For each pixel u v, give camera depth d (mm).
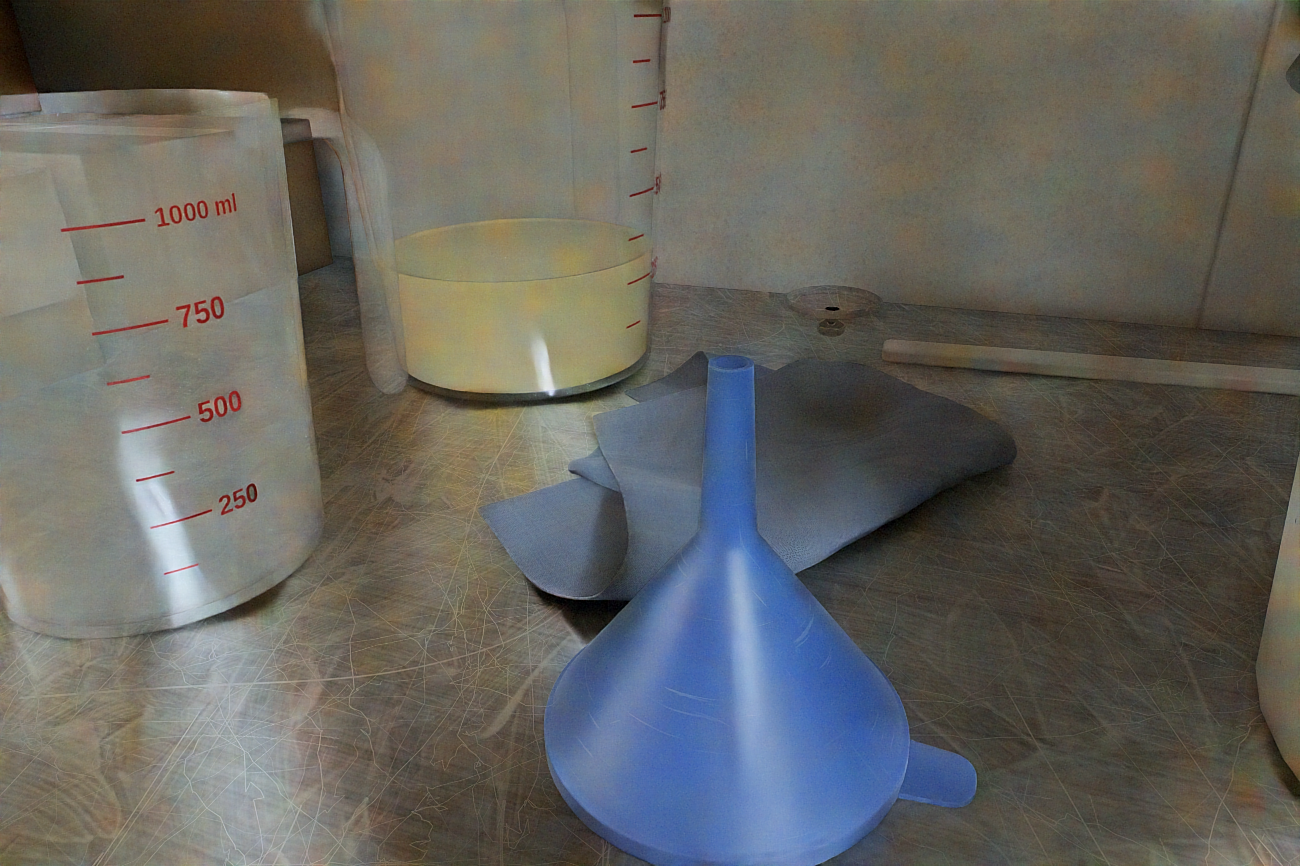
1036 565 374
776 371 521
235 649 333
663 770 247
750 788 243
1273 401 524
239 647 334
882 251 736
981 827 255
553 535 399
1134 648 325
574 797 259
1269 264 644
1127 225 666
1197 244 655
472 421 517
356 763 281
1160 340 622
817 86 702
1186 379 543
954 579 366
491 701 306
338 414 529
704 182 764
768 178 744
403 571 378
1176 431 490
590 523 408
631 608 277
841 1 673
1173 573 368
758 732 246
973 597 355
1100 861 245
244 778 276
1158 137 637
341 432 506
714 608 252
